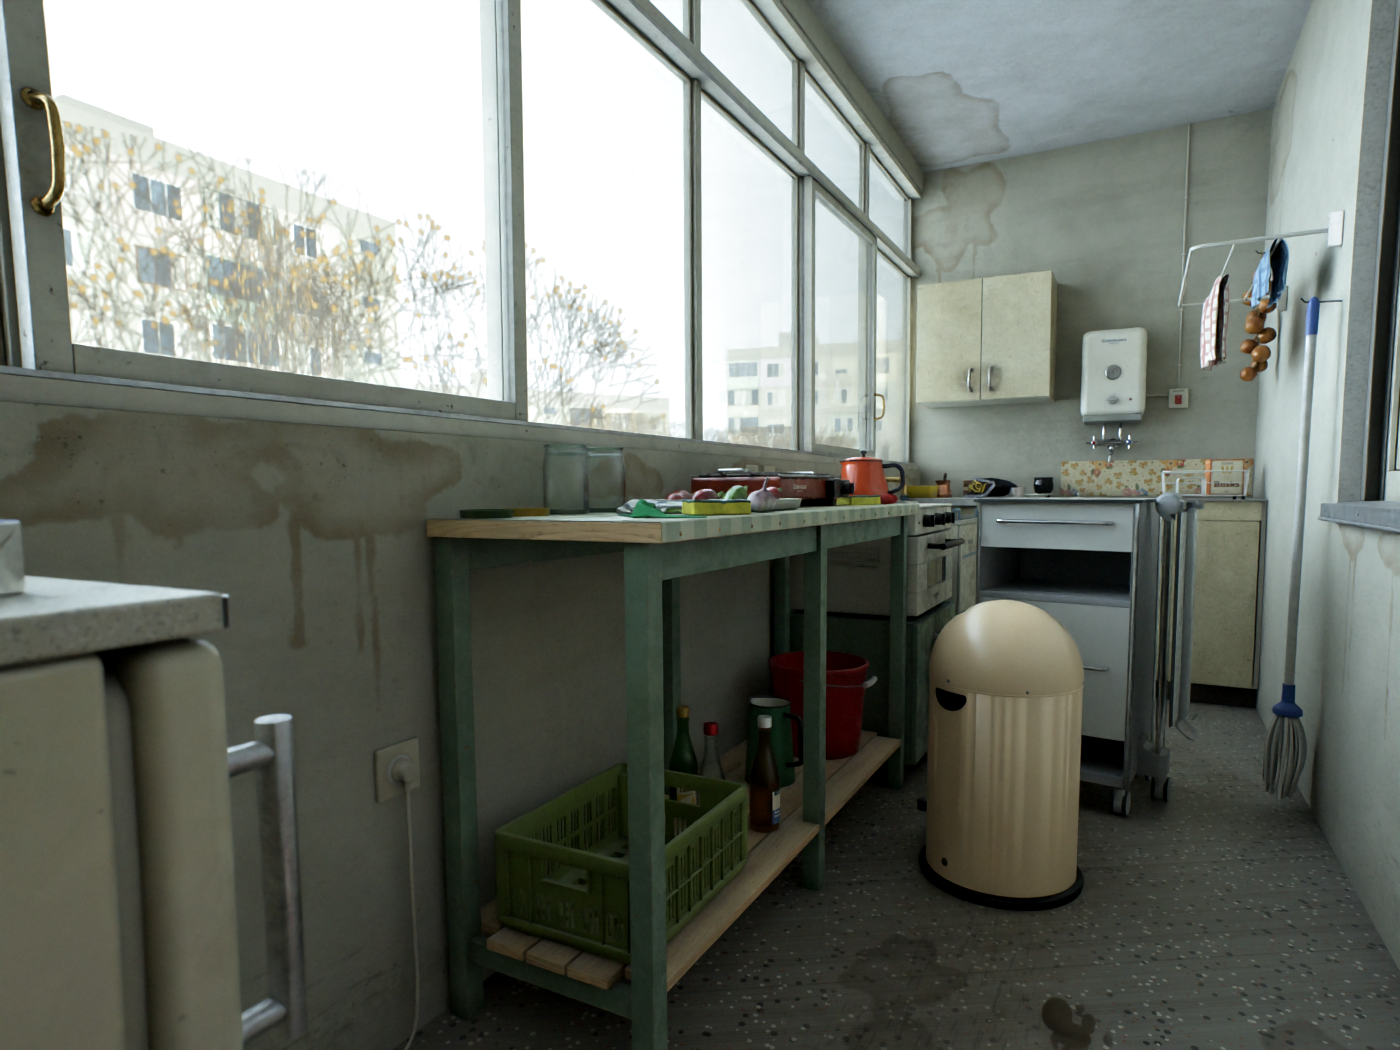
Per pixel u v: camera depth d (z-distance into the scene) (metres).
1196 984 1.477
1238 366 3.626
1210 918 1.702
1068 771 1.756
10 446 0.842
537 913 1.427
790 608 2.654
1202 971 1.516
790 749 2.057
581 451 1.708
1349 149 2.127
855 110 3.228
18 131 0.854
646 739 1.167
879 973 1.515
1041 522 2.258
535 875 1.347
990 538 2.373
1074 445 3.963
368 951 1.264
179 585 0.995
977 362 3.885
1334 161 2.290
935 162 4.064
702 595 2.204
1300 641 2.489
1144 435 3.819
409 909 1.334
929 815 1.900
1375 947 1.600
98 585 0.472
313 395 1.166
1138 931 1.653
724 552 1.377
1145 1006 1.414
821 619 1.781
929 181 4.185
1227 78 3.246
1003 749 1.729
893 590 2.410
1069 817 1.770
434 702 1.370
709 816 1.442
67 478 0.887
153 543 0.966
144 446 0.954
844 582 2.562
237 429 1.052
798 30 2.685
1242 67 3.164
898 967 1.533
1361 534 1.860
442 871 1.397
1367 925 1.679
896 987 1.471
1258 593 3.251
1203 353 2.897
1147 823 2.186
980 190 4.073
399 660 1.301
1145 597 2.301
